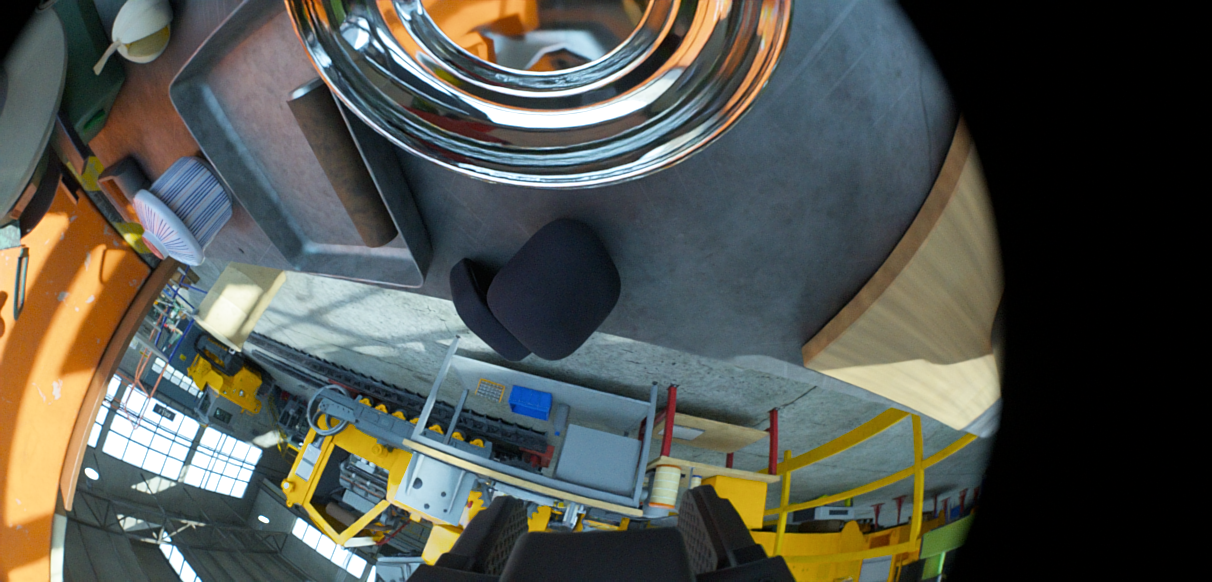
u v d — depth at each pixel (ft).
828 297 0.363
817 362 0.429
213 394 32.108
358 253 0.824
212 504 45.745
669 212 0.433
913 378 0.241
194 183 0.631
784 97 0.196
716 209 0.385
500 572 0.294
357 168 0.505
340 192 0.533
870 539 6.731
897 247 0.183
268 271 8.025
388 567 12.085
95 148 0.783
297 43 0.349
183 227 0.619
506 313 0.494
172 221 0.585
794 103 0.192
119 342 1.540
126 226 1.558
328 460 16.313
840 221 0.256
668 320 0.638
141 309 1.661
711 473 5.209
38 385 0.861
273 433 61.505
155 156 0.739
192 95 0.427
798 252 0.348
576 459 6.060
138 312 1.656
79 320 1.267
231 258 1.290
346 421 15.090
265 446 59.490
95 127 0.504
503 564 0.304
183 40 0.328
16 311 0.389
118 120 0.575
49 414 0.951
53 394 1.012
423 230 0.659
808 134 0.208
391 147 0.516
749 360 0.614
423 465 6.634
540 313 0.473
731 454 6.768
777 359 0.561
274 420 61.352
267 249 1.061
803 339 0.472
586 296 0.479
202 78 0.414
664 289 0.571
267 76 0.413
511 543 0.340
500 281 0.504
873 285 0.256
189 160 0.619
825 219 0.275
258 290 7.824
